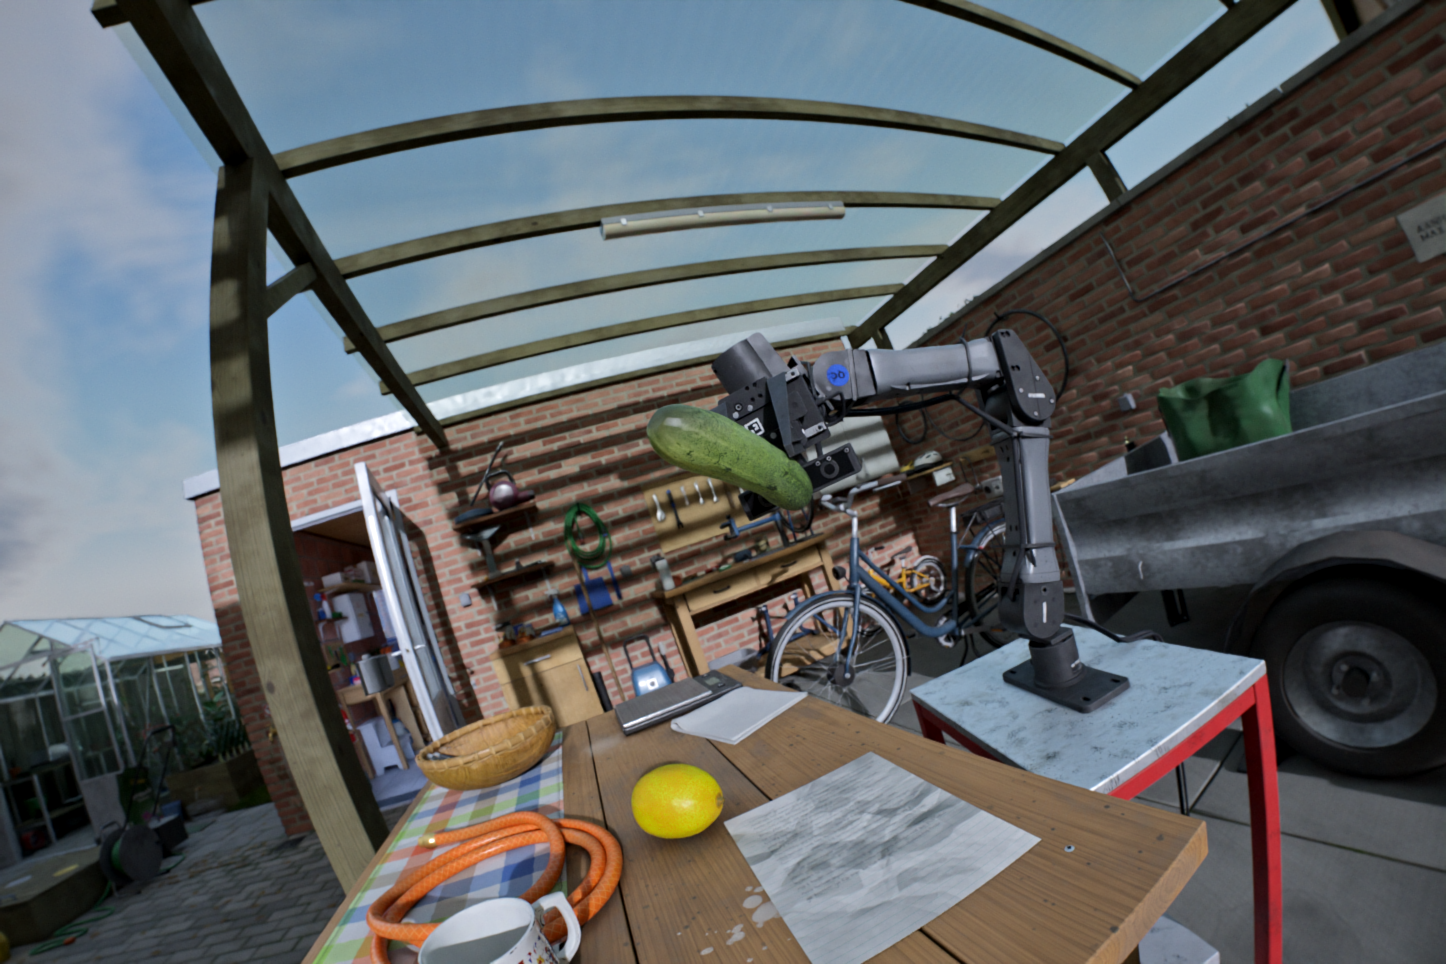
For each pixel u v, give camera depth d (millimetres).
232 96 764
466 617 3277
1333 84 1026
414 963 292
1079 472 2807
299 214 1203
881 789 415
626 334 3158
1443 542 587
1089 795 288
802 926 274
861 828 366
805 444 487
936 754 439
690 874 372
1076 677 541
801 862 347
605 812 534
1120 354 2356
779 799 459
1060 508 1615
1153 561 1321
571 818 537
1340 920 464
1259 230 1506
